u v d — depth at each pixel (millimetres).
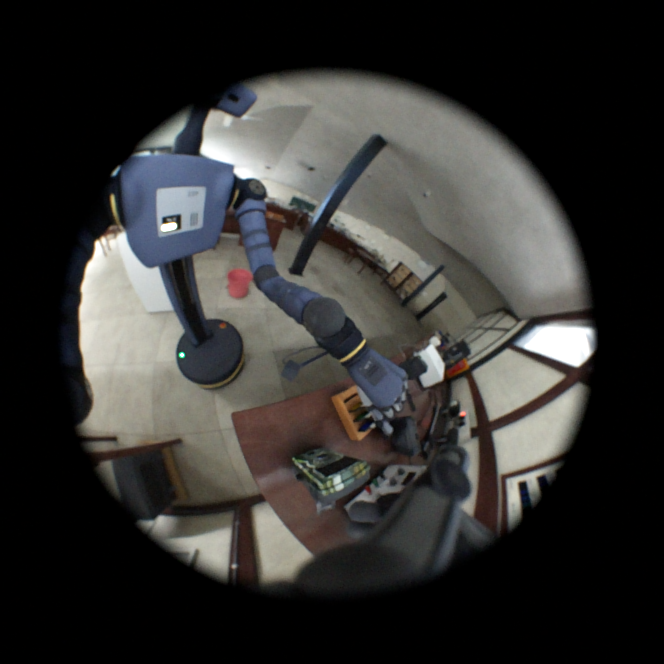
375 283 5425
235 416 170
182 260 238
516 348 327
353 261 6100
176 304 319
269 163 1997
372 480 170
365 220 7710
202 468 298
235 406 723
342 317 187
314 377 1234
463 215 604
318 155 1237
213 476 306
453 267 2868
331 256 4398
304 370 1224
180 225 99
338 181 967
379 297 4246
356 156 606
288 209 3693
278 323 1385
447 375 1098
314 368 1296
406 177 878
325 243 5739
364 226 8358
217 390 706
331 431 243
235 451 524
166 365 505
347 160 1185
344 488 86
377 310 3291
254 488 397
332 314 175
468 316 3958
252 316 1249
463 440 283
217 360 635
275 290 266
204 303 980
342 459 136
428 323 5858
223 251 1564
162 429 259
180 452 264
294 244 3326
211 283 1143
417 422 395
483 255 756
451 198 542
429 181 582
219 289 1174
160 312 599
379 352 2120
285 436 194
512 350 384
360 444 249
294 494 119
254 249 286
